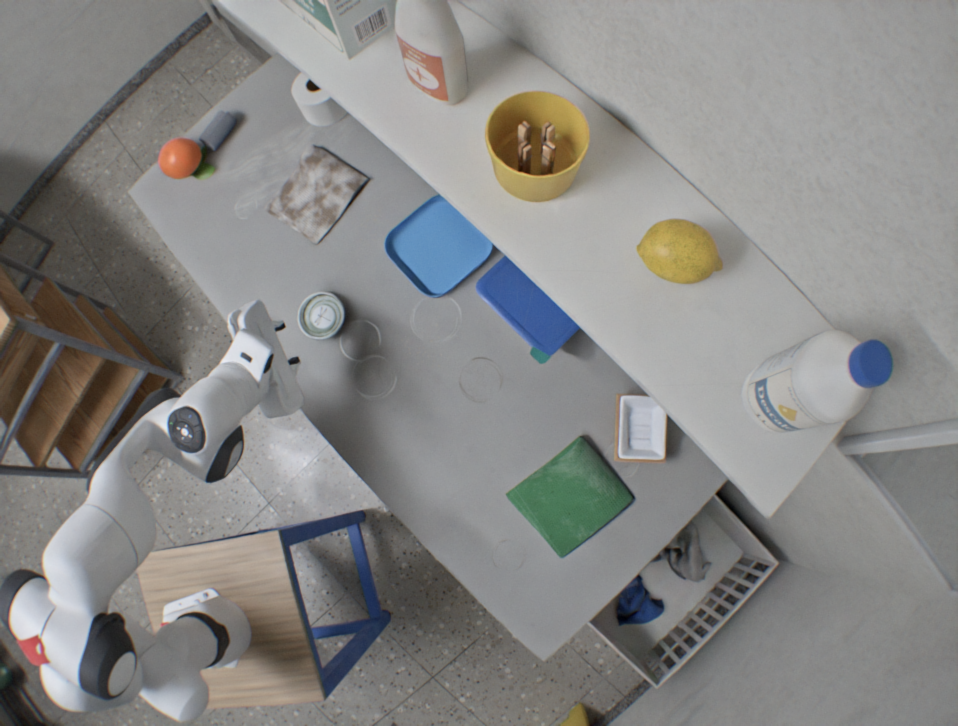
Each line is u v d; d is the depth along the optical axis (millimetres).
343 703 1929
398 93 796
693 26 520
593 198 755
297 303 1234
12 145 2008
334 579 2008
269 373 945
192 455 833
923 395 626
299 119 1309
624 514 1132
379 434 1181
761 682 1317
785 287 724
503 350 1196
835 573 1426
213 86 2374
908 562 967
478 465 1162
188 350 2172
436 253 1233
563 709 1892
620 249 742
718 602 1775
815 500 1200
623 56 652
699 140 669
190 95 2375
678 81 612
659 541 1120
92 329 1720
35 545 2072
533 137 770
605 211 751
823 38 400
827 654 1174
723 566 1929
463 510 1149
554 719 1887
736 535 1836
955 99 323
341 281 1237
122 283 2237
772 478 686
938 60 311
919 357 589
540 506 1137
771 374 613
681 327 722
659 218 747
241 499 2069
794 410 576
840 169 507
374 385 1197
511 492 1149
